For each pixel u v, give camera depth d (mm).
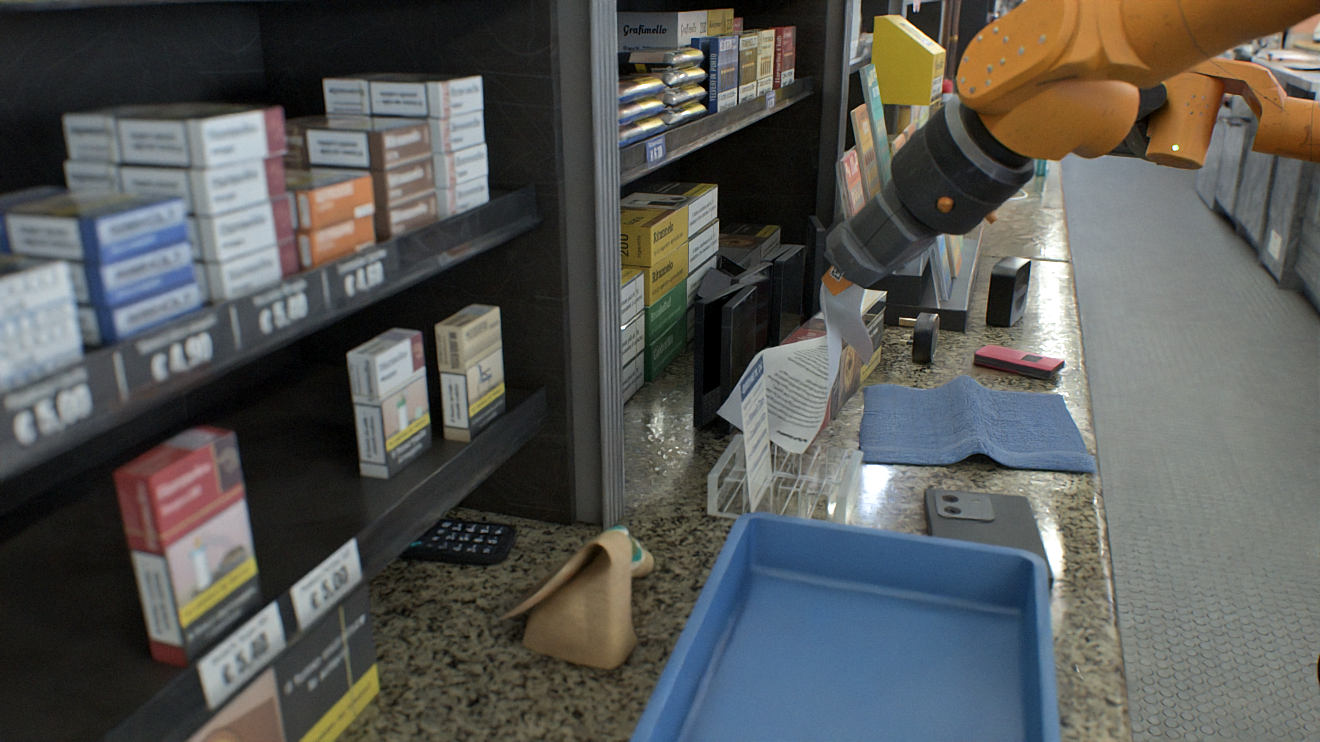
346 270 559
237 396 825
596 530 863
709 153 1830
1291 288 4485
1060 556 821
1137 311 4208
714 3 1742
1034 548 811
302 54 804
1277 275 4562
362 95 665
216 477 497
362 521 629
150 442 741
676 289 1247
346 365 892
